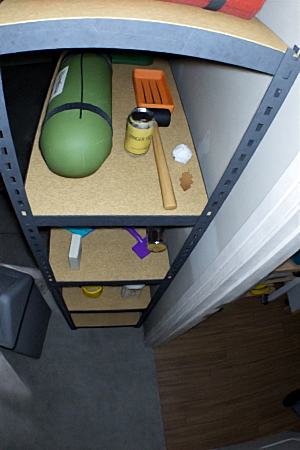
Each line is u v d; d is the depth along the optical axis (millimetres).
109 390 1593
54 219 619
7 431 1271
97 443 1372
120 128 786
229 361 1821
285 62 330
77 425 1418
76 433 1384
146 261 1064
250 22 372
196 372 1749
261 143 513
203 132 806
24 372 1531
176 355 1793
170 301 1175
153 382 1671
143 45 307
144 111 660
